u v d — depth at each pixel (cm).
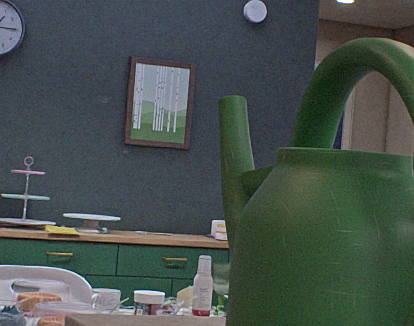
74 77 535.4
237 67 568.0
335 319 51.5
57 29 532.0
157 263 505.4
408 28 796.2
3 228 490.3
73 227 536.1
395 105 804.9
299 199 54.4
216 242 514.9
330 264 51.8
